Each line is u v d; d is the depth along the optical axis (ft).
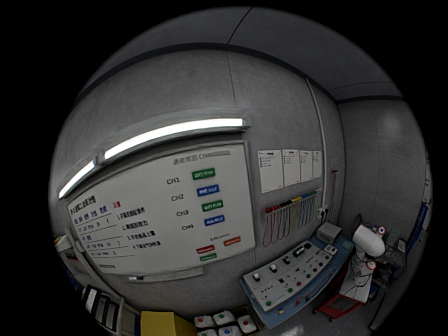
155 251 1.286
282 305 1.291
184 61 0.684
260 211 1.904
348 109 2.047
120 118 0.645
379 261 1.250
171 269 1.452
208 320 1.769
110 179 0.796
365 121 1.613
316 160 2.255
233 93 1.227
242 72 1.121
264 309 1.175
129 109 0.673
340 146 2.864
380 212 1.888
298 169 2.041
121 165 0.876
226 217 1.635
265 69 1.215
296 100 1.664
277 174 1.851
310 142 2.061
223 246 1.741
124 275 0.995
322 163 2.418
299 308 1.107
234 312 2.494
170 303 1.632
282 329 1.631
